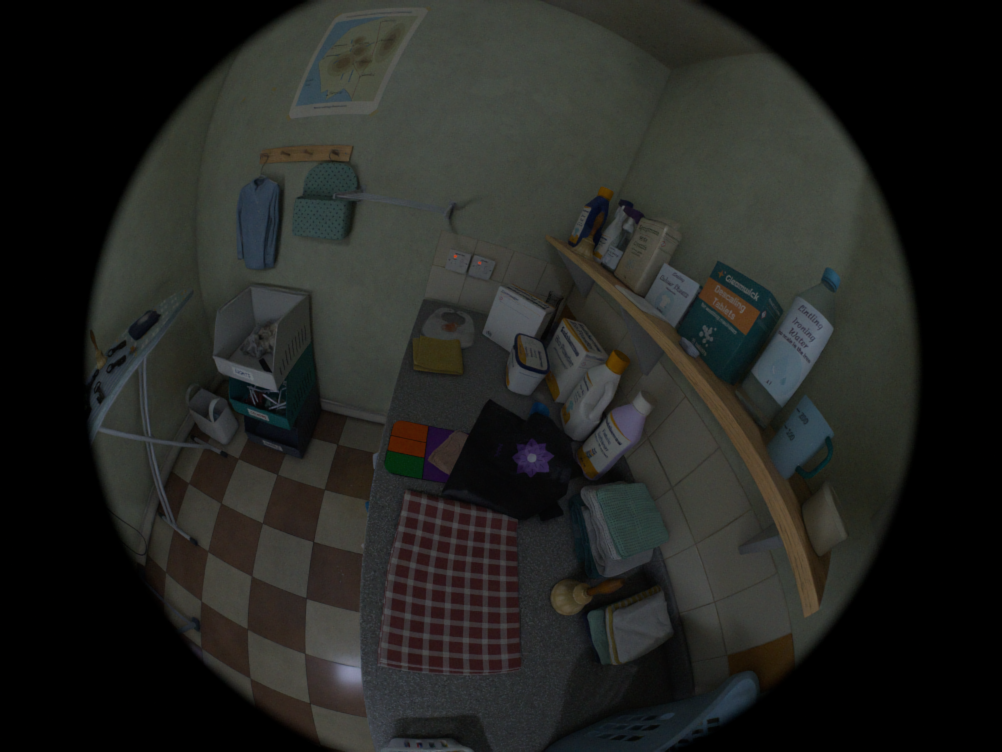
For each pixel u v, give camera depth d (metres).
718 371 0.318
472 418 0.668
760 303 0.248
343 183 0.704
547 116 0.654
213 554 0.439
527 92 0.582
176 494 0.463
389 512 0.408
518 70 0.510
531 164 0.787
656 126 0.603
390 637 0.222
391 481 0.459
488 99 0.596
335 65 0.337
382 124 0.600
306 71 0.300
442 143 0.700
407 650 0.213
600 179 0.829
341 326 1.121
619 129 0.676
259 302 0.906
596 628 0.288
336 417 1.440
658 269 0.522
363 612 0.244
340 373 1.292
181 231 0.430
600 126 0.675
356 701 0.270
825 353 0.193
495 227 0.943
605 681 0.205
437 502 0.442
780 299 0.291
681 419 0.509
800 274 0.237
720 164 0.382
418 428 0.581
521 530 0.469
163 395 0.524
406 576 0.320
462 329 0.978
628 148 0.731
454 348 0.829
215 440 0.860
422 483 0.482
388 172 0.738
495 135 0.701
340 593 0.709
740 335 0.284
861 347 0.113
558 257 1.046
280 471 1.007
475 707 0.149
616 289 0.493
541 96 0.594
